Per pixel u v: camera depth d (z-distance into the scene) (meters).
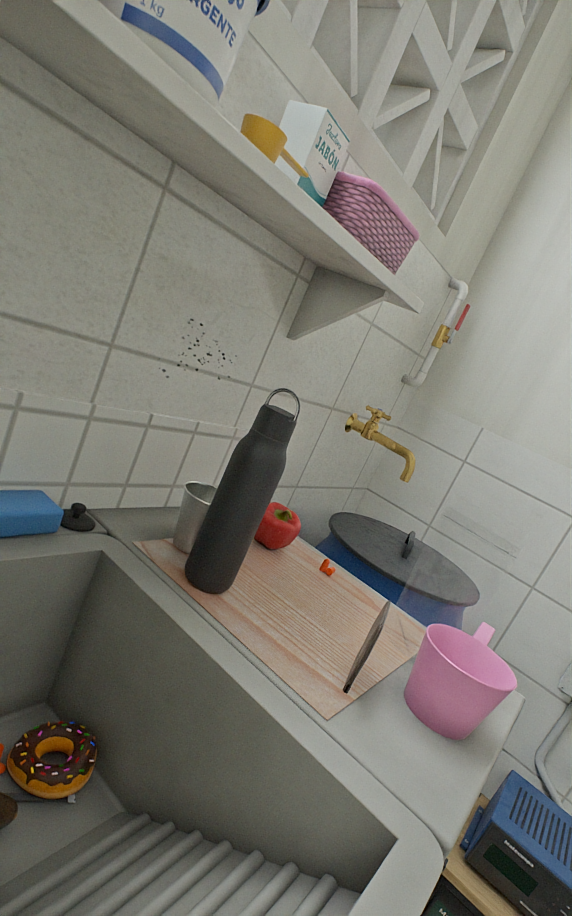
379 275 0.752
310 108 0.632
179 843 0.550
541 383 1.295
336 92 0.749
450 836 0.476
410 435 1.477
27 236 0.535
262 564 0.843
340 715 0.571
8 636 0.631
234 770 0.551
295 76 0.686
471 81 1.135
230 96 0.626
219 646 0.594
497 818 1.078
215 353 0.816
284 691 0.570
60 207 0.545
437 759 0.572
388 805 0.479
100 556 0.681
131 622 0.645
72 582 0.668
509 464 1.329
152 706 0.622
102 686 0.674
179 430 0.830
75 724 0.674
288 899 0.467
